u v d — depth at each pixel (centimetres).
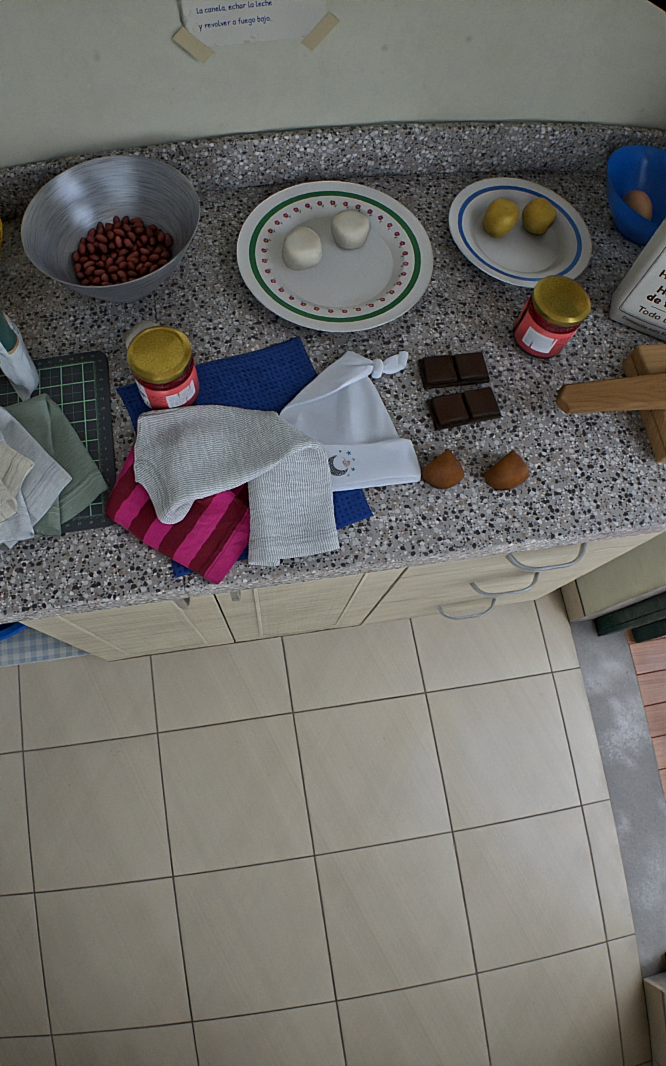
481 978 128.2
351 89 64.0
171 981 127.4
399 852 135.4
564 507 63.1
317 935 130.5
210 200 73.2
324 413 64.6
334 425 64.0
